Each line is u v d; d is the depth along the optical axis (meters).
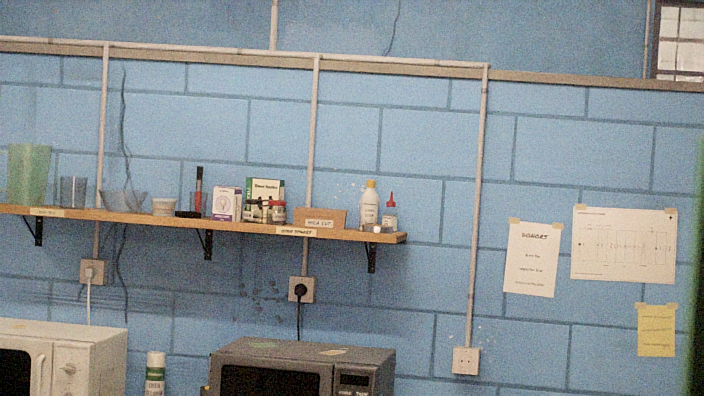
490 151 4.871
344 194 4.957
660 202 4.789
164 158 5.055
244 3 7.645
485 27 7.449
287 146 4.982
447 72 4.869
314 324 4.993
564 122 4.827
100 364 4.756
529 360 4.881
